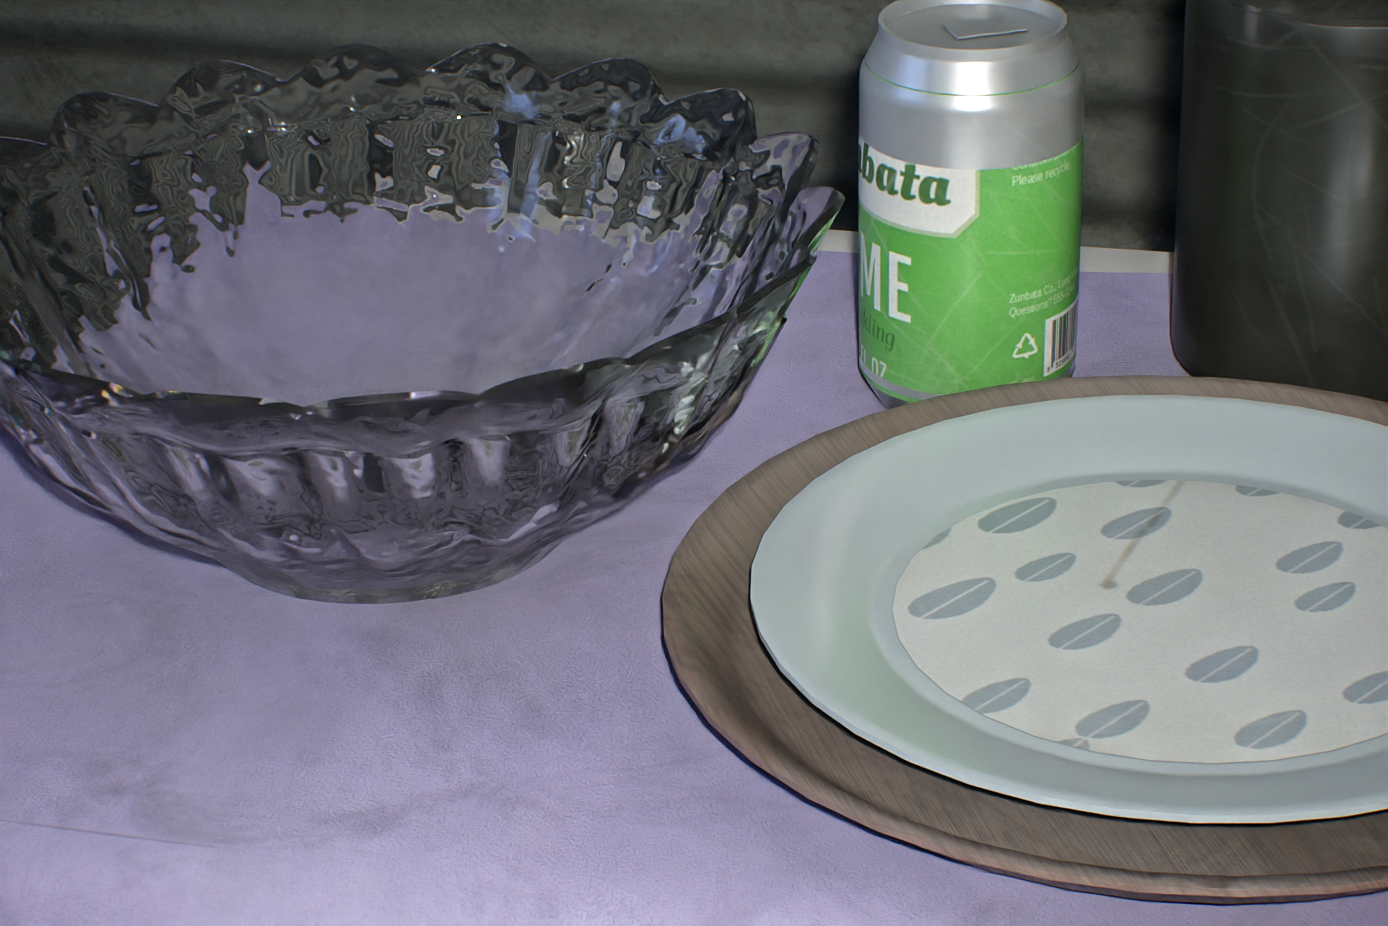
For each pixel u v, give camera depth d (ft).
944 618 2.772
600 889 2.520
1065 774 2.519
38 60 6.864
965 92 3.028
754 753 2.557
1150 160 6.300
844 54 6.336
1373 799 2.450
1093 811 2.454
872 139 3.105
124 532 3.082
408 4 6.562
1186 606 2.781
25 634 2.892
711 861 2.546
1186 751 2.572
